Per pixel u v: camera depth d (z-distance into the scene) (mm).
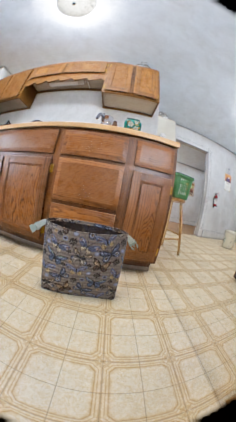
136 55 929
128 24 443
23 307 351
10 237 896
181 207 1230
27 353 172
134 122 748
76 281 492
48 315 358
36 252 818
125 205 761
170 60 840
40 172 755
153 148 706
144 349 254
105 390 102
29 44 655
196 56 586
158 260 1064
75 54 1003
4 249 705
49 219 524
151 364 186
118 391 97
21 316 305
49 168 756
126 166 744
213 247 1667
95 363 198
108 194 740
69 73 993
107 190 739
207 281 690
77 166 738
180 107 1744
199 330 289
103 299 523
